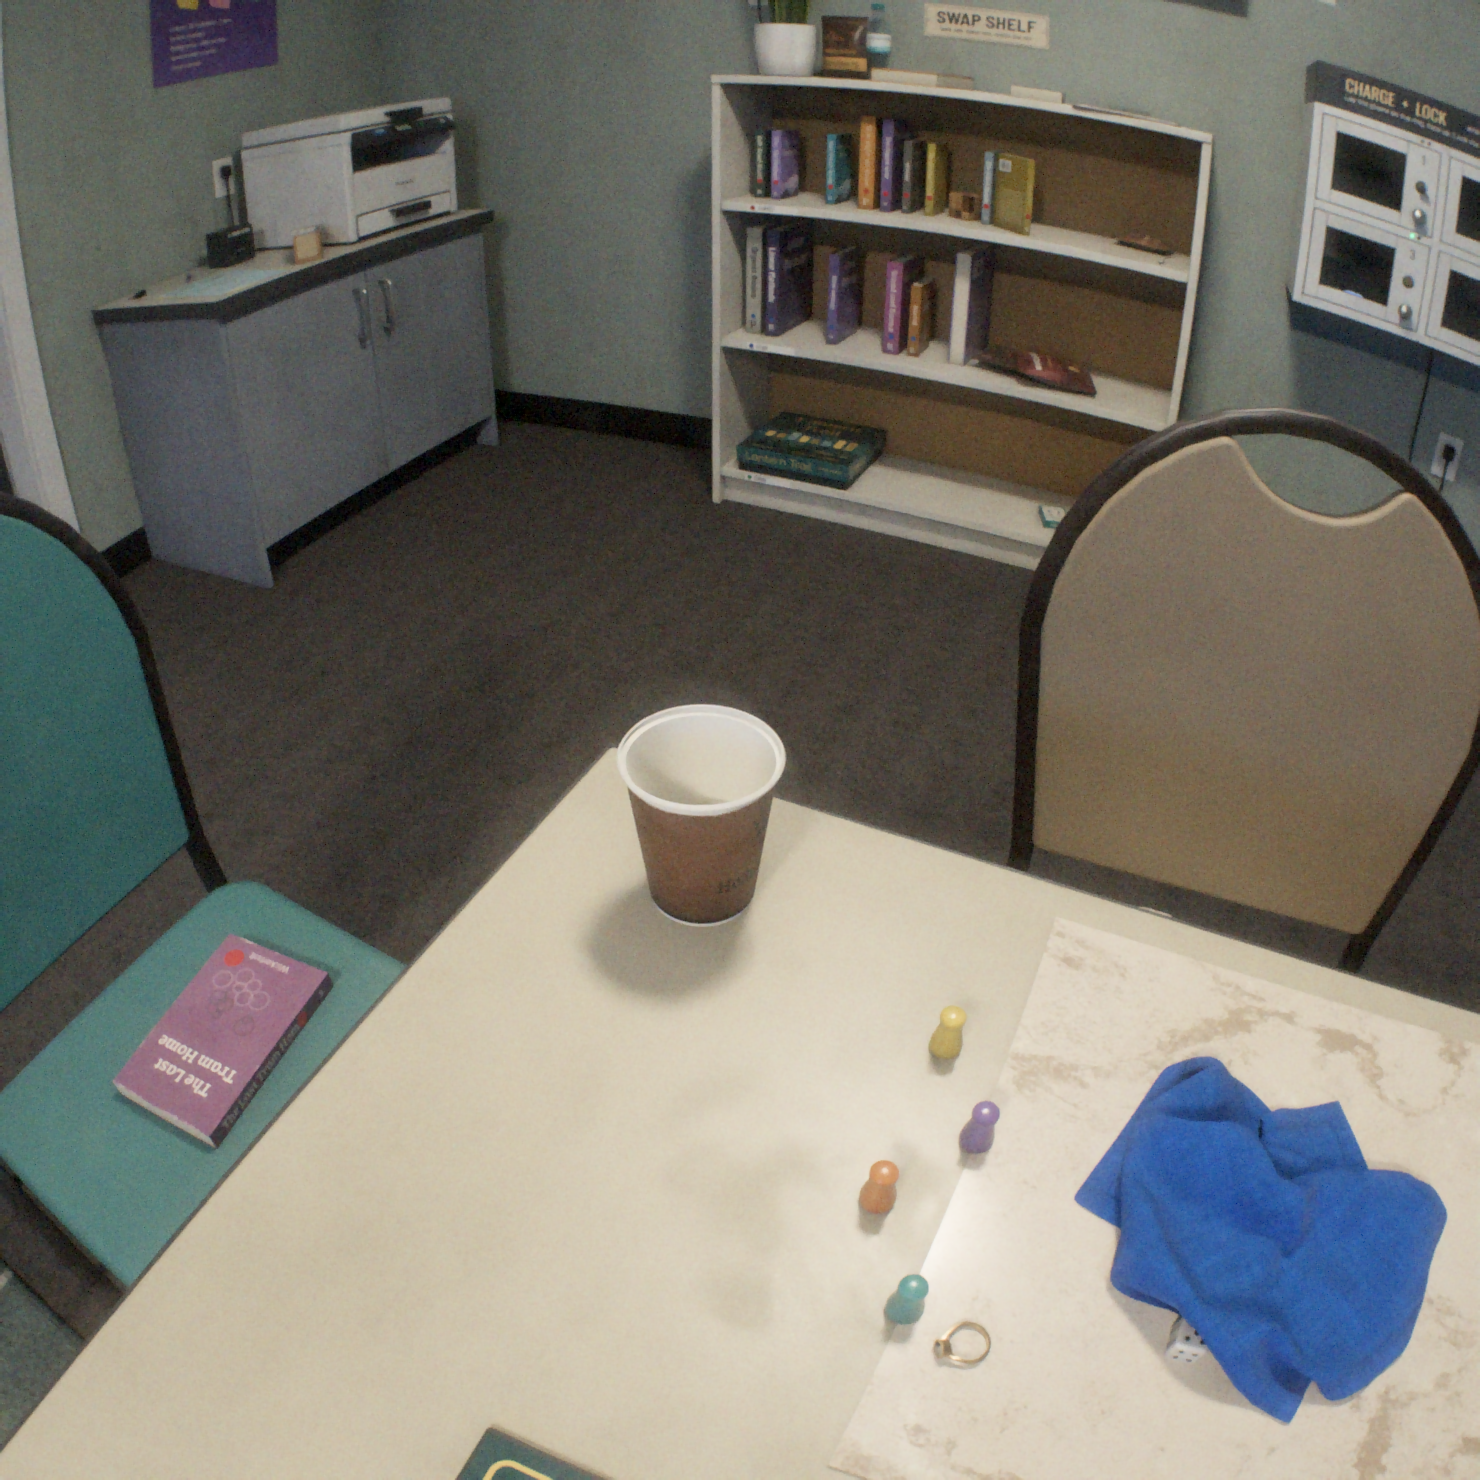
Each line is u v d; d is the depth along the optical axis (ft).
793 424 8.746
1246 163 5.939
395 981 1.671
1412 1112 1.374
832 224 7.767
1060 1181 1.360
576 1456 1.060
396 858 5.382
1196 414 7.356
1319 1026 1.539
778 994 1.657
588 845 1.929
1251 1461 0.971
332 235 7.380
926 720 6.320
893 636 7.066
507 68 7.992
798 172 7.597
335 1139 1.420
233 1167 1.367
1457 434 6.242
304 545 8.245
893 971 1.691
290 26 7.154
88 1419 0.996
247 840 5.472
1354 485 6.975
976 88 6.559
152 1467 0.962
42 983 4.569
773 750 1.682
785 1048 1.573
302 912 2.873
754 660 6.825
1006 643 7.018
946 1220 1.323
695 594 7.499
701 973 1.692
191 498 7.568
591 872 1.874
